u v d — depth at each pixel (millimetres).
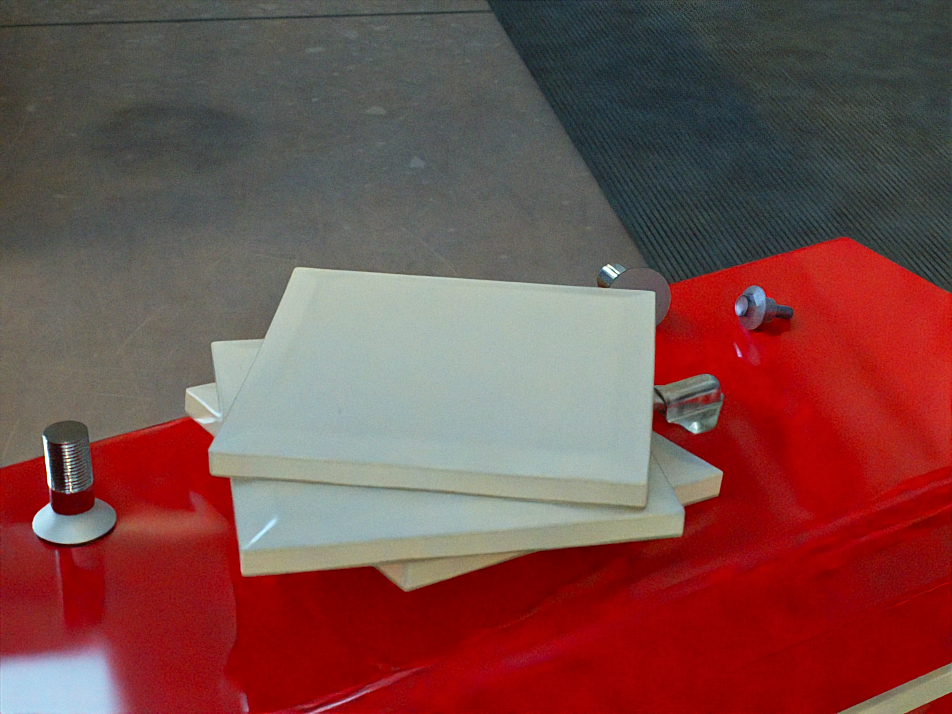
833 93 1821
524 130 1727
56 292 1403
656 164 1645
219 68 1859
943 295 832
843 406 739
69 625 599
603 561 639
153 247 1479
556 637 606
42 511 648
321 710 566
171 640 593
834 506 674
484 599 617
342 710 568
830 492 682
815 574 661
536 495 594
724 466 696
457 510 590
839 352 781
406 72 1862
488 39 1960
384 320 683
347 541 575
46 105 1755
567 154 1676
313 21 2000
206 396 682
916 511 684
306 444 602
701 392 729
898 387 755
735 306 796
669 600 628
